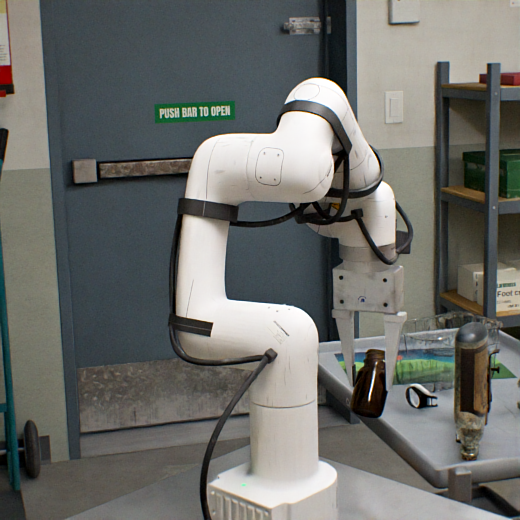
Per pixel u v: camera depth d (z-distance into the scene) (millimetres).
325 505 1246
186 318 1258
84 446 3941
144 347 4047
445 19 3901
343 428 4063
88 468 3747
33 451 3579
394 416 1751
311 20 3965
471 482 1501
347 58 3824
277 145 1230
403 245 1510
